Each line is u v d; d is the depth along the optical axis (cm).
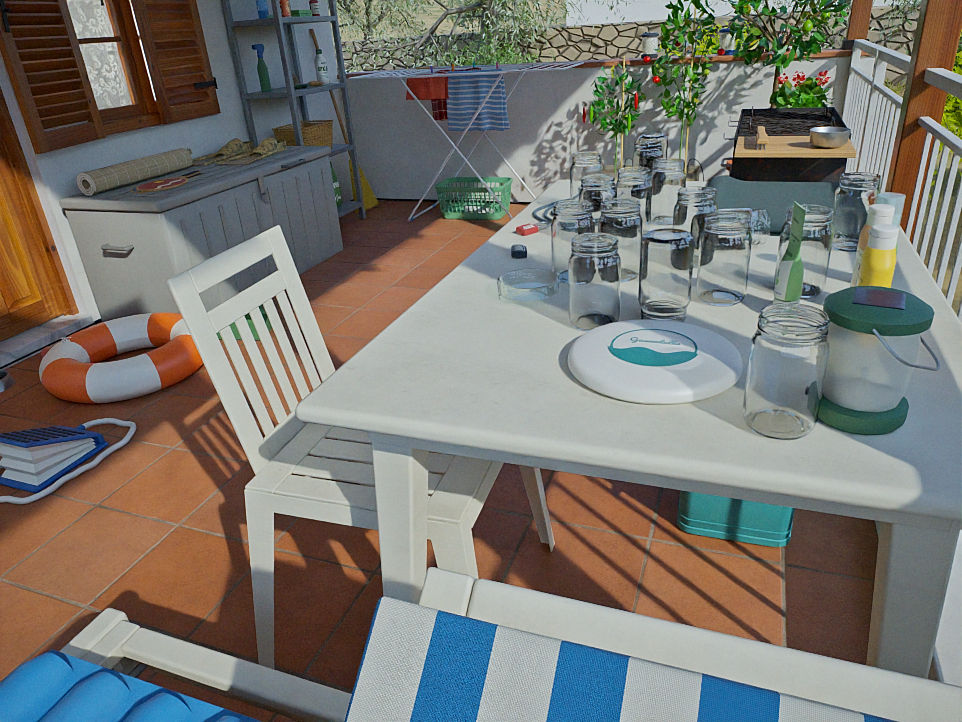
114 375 239.9
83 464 211.4
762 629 138.9
